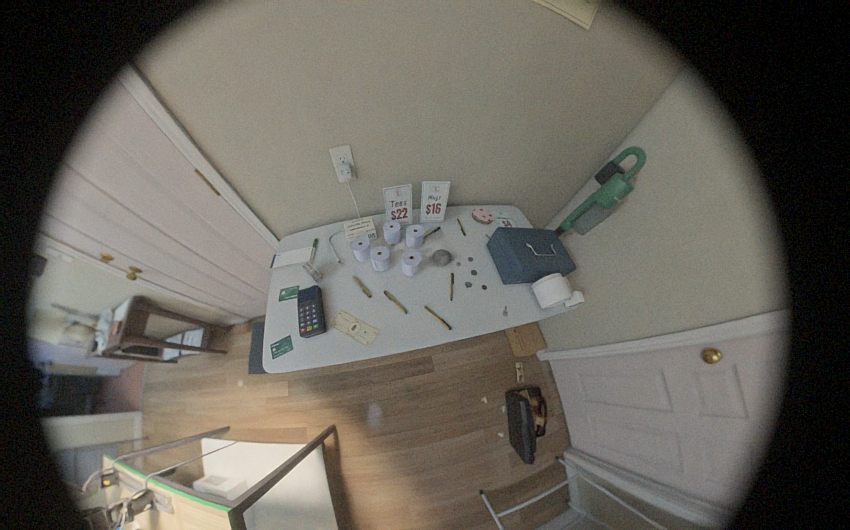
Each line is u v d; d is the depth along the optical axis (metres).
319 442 0.737
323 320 0.437
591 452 0.686
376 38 0.139
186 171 0.234
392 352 0.418
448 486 0.825
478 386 1.048
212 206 0.362
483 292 0.476
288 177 0.388
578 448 0.788
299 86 0.192
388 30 0.127
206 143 0.208
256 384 1.047
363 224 0.499
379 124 0.317
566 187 0.547
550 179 0.513
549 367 1.073
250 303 1.016
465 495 0.798
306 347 0.423
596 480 0.566
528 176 0.507
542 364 1.083
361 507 0.776
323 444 0.766
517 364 1.080
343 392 1.044
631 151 0.226
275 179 0.379
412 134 0.355
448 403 1.016
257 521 0.538
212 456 0.654
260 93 0.174
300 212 0.520
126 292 0.422
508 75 0.204
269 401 1.007
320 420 0.976
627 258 0.444
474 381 1.061
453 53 0.172
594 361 0.716
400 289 0.481
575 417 0.840
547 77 0.188
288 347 0.422
